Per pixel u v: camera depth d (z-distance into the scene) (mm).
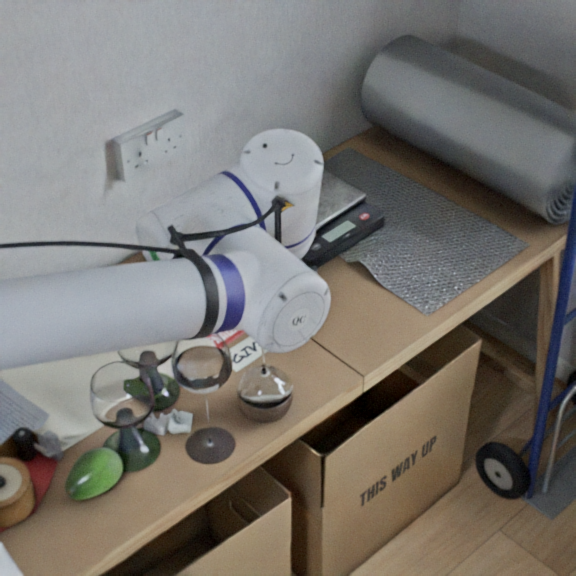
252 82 2217
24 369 1916
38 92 1862
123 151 2026
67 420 1836
